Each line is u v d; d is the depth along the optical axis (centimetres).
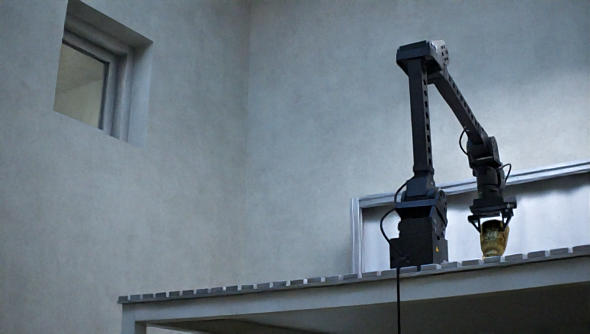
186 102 338.8
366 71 347.1
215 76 360.7
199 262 328.5
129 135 318.2
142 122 315.9
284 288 167.1
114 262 285.3
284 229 349.1
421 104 168.7
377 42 347.9
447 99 192.0
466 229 288.0
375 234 308.4
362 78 347.3
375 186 329.2
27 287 247.8
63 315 259.2
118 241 289.0
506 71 309.2
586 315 226.2
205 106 350.3
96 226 280.5
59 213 265.9
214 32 365.6
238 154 366.5
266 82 377.7
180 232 321.2
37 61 267.4
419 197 161.6
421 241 153.9
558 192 270.9
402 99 333.0
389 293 154.3
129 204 297.6
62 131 273.2
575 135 286.2
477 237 284.1
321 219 339.7
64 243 265.5
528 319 230.5
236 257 351.7
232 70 373.6
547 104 295.7
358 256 303.3
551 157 289.4
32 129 261.0
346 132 344.5
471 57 319.7
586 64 290.5
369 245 308.3
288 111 365.5
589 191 264.1
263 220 356.8
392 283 154.5
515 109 302.8
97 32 311.5
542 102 297.1
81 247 272.2
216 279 336.5
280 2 386.8
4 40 255.1
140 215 302.0
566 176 271.6
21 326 242.5
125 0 313.7
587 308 209.4
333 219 336.3
